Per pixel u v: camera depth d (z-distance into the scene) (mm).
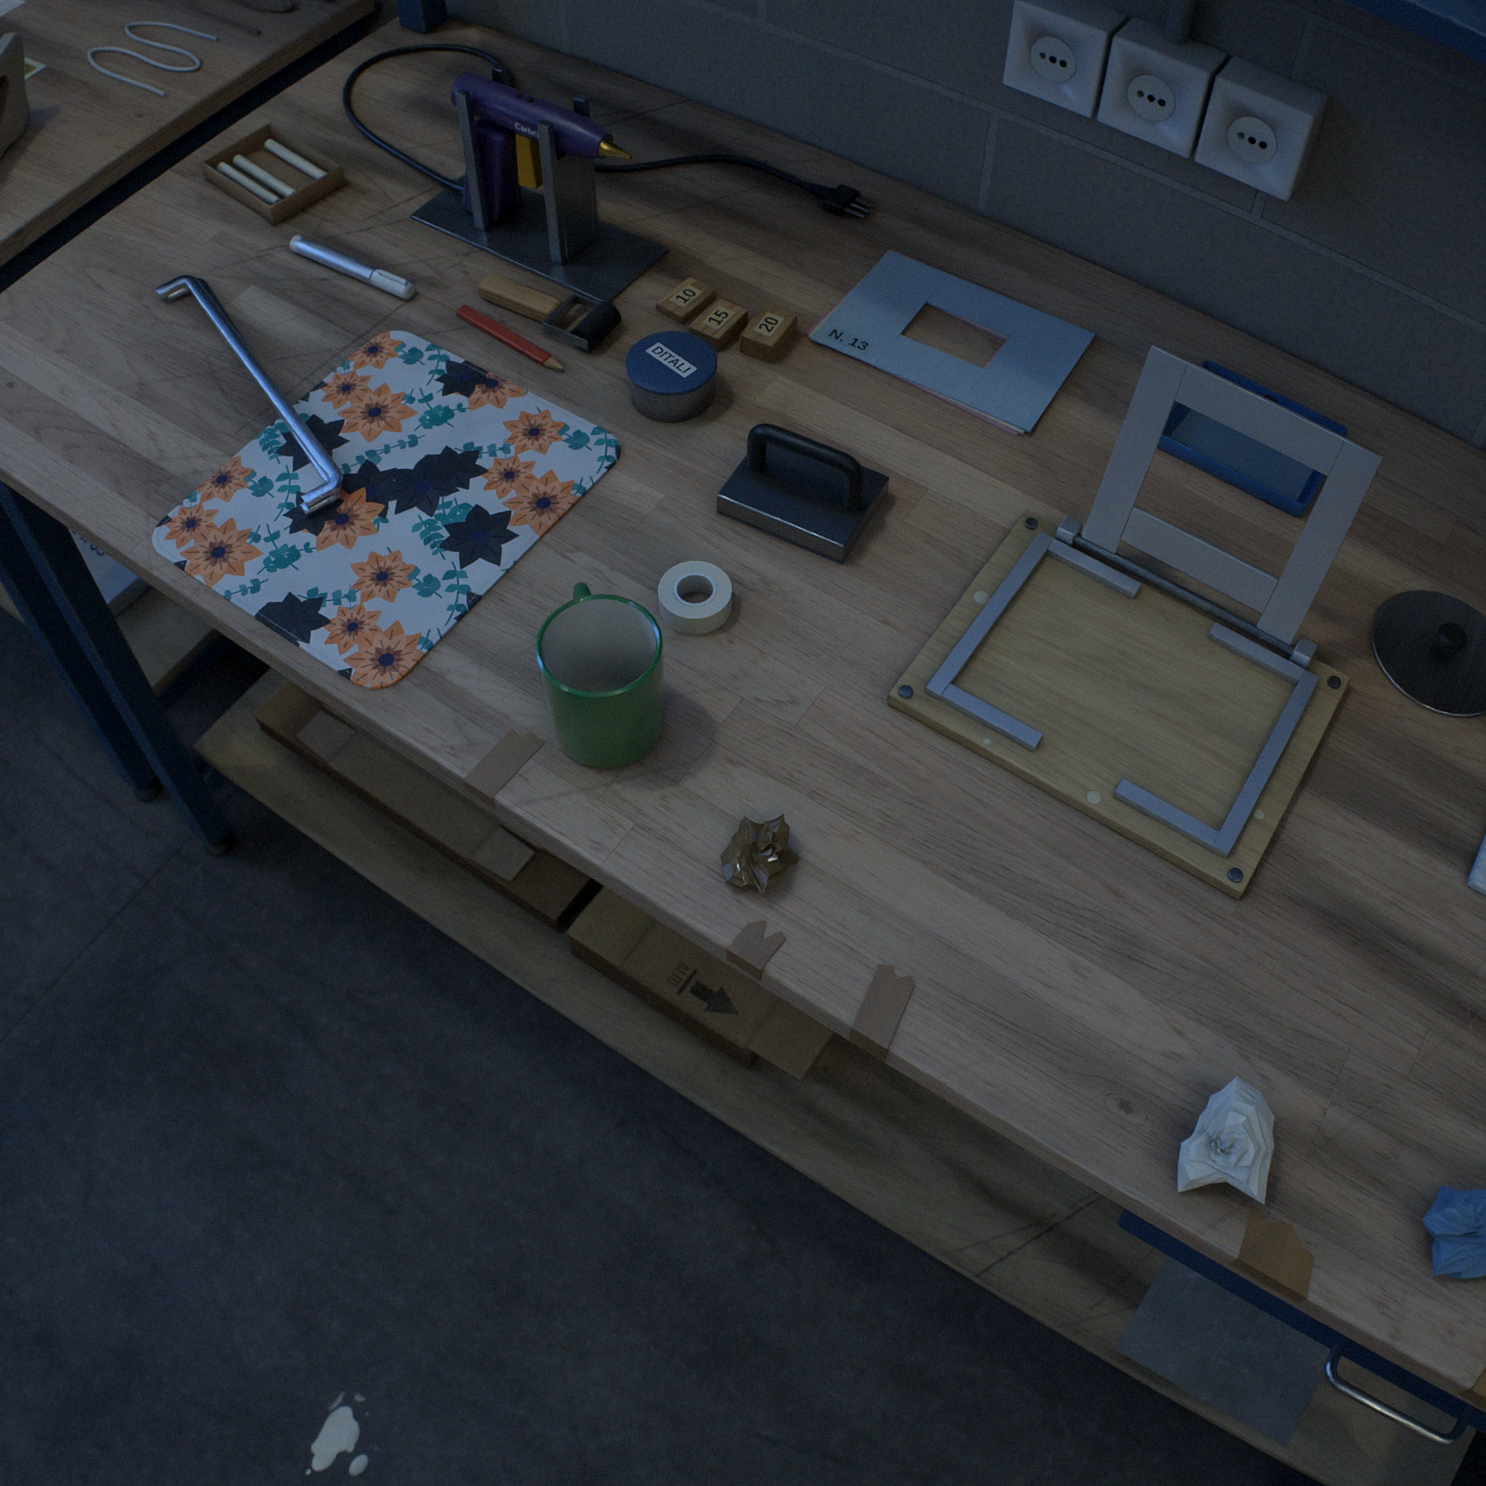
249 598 1042
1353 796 957
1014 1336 1591
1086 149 1207
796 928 903
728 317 1194
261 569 1057
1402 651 1021
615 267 1247
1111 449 1135
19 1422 1496
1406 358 1157
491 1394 1550
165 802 1980
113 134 1392
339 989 1829
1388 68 981
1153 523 1009
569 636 950
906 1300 1617
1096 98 1116
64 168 1361
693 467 1118
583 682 997
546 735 981
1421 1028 861
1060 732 971
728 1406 1548
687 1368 1572
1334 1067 848
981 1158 1535
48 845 1938
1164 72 1058
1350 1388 861
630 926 1625
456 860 1716
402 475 1109
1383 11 689
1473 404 1145
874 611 1042
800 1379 1566
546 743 977
